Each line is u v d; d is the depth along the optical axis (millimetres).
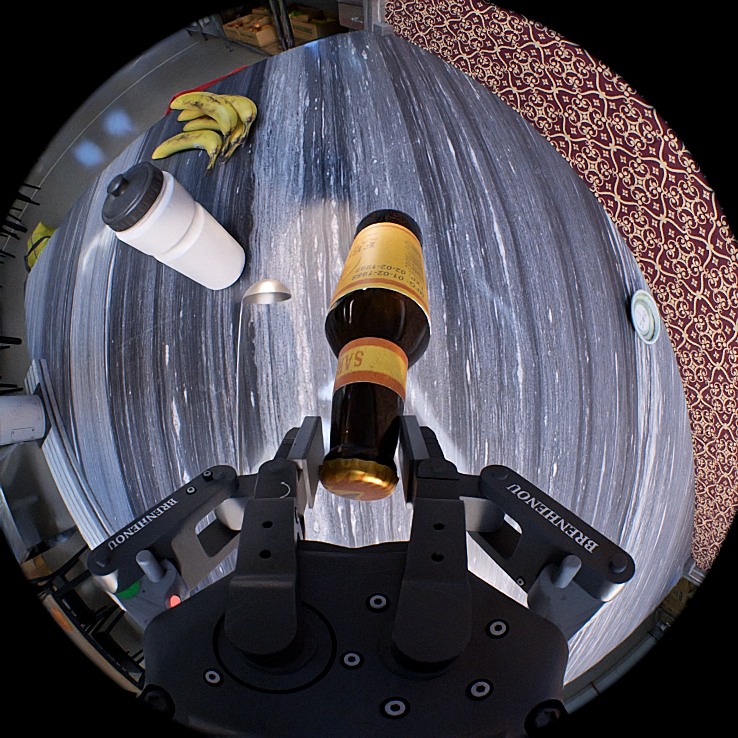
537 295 370
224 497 78
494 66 300
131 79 1293
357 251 194
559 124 312
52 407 364
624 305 368
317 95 374
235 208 375
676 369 365
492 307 371
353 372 134
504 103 370
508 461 370
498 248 371
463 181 371
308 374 373
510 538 79
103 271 378
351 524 373
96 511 362
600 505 368
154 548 53
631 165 241
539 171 369
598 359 368
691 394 343
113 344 378
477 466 371
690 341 308
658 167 191
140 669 832
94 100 1305
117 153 1281
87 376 379
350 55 374
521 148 370
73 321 379
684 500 363
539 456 370
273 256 374
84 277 379
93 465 378
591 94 196
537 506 67
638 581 364
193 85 1274
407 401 372
